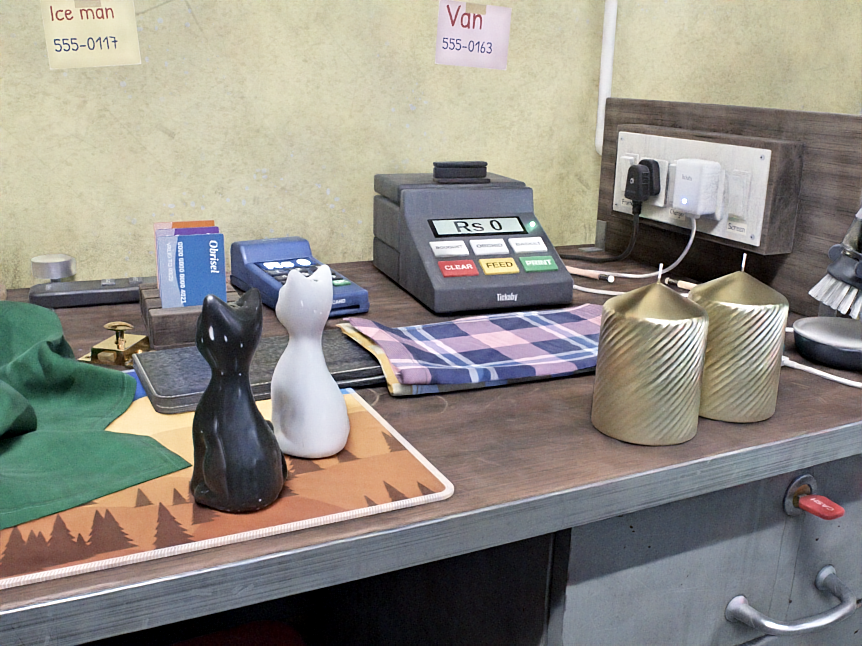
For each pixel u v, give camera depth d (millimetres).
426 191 868
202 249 701
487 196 890
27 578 374
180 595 392
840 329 722
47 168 861
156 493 454
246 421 430
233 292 752
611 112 1084
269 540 418
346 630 973
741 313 553
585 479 490
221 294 718
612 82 1131
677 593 585
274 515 436
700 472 524
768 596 633
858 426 584
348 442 524
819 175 807
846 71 1316
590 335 730
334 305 784
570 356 674
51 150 858
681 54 1168
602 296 898
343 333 700
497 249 846
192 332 695
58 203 875
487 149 1077
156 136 900
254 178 958
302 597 1062
